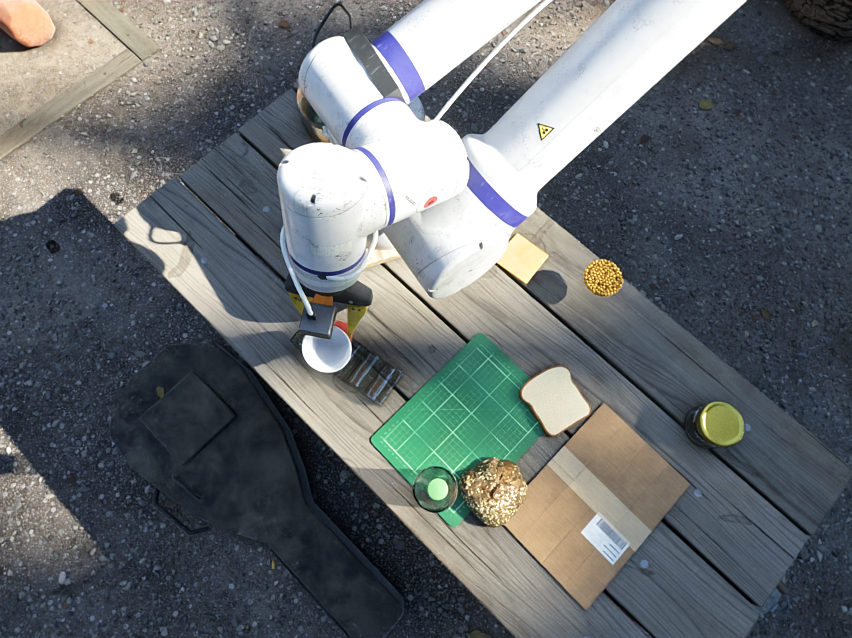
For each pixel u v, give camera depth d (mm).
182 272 1064
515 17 678
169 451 1535
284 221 606
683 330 1063
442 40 651
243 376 1619
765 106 2149
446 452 974
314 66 663
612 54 675
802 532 957
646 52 667
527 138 734
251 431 1571
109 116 2033
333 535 1495
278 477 1535
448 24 645
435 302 1063
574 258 1102
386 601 1449
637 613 908
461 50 669
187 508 1502
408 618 1558
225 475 1532
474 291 1073
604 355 1045
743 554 942
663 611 910
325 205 552
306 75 673
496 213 770
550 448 985
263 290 1058
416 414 993
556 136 726
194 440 1544
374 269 1080
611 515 950
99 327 1787
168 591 1557
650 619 906
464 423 991
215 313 1041
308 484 1614
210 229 1094
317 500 1644
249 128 1169
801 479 984
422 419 991
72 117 2028
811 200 2028
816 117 2143
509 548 932
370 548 1608
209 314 1040
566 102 706
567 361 1036
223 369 1623
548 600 909
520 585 915
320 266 637
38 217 1896
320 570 1466
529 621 899
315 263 633
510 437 986
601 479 968
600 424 997
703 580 927
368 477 959
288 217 585
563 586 912
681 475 974
